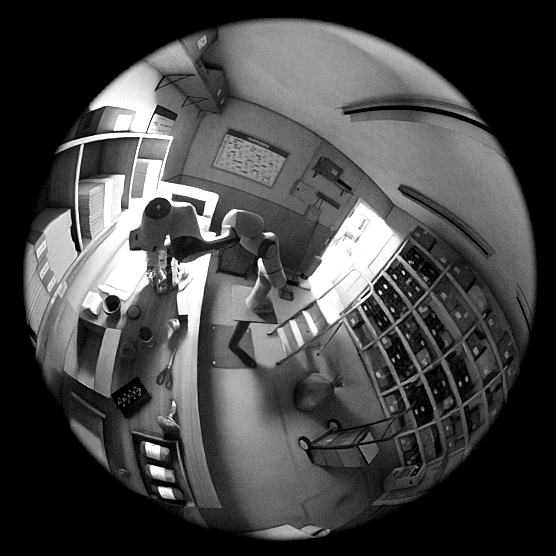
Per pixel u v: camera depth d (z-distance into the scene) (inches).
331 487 22.56
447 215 37.01
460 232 34.40
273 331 77.86
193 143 55.21
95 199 8.60
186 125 37.66
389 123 22.33
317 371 74.09
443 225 52.45
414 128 16.67
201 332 62.63
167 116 21.72
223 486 17.07
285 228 105.07
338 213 104.67
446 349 52.82
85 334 11.85
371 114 21.62
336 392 67.56
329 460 29.93
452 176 19.32
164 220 11.92
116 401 9.67
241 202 86.43
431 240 64.53
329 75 14.37
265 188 83.89
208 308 73.60
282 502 15.08
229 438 34.86
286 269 129.71
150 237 12.72
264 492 18.83
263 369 63.50
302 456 36.27
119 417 8.21
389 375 76.88
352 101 22.08
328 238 112.39
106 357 11.08
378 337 86.94
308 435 45.14
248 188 81.66
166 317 26.90
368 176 87.08
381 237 113.21
